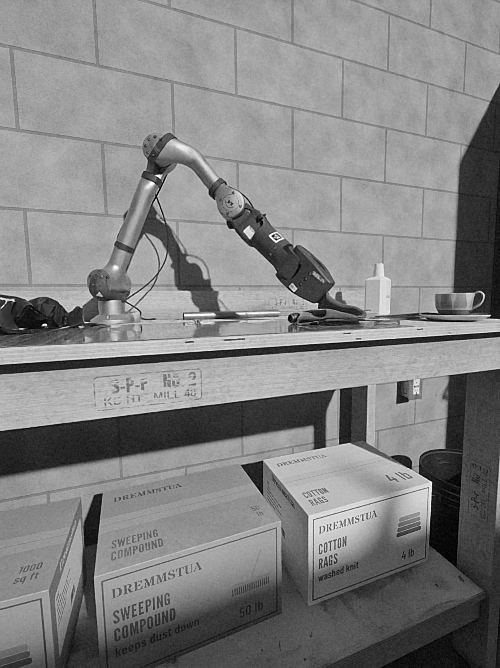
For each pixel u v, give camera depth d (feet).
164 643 2.075
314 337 1.658
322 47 3.638
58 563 1.988
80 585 2.507
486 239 4.819
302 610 2.431
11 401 1.308
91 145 2.947
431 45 4.153
